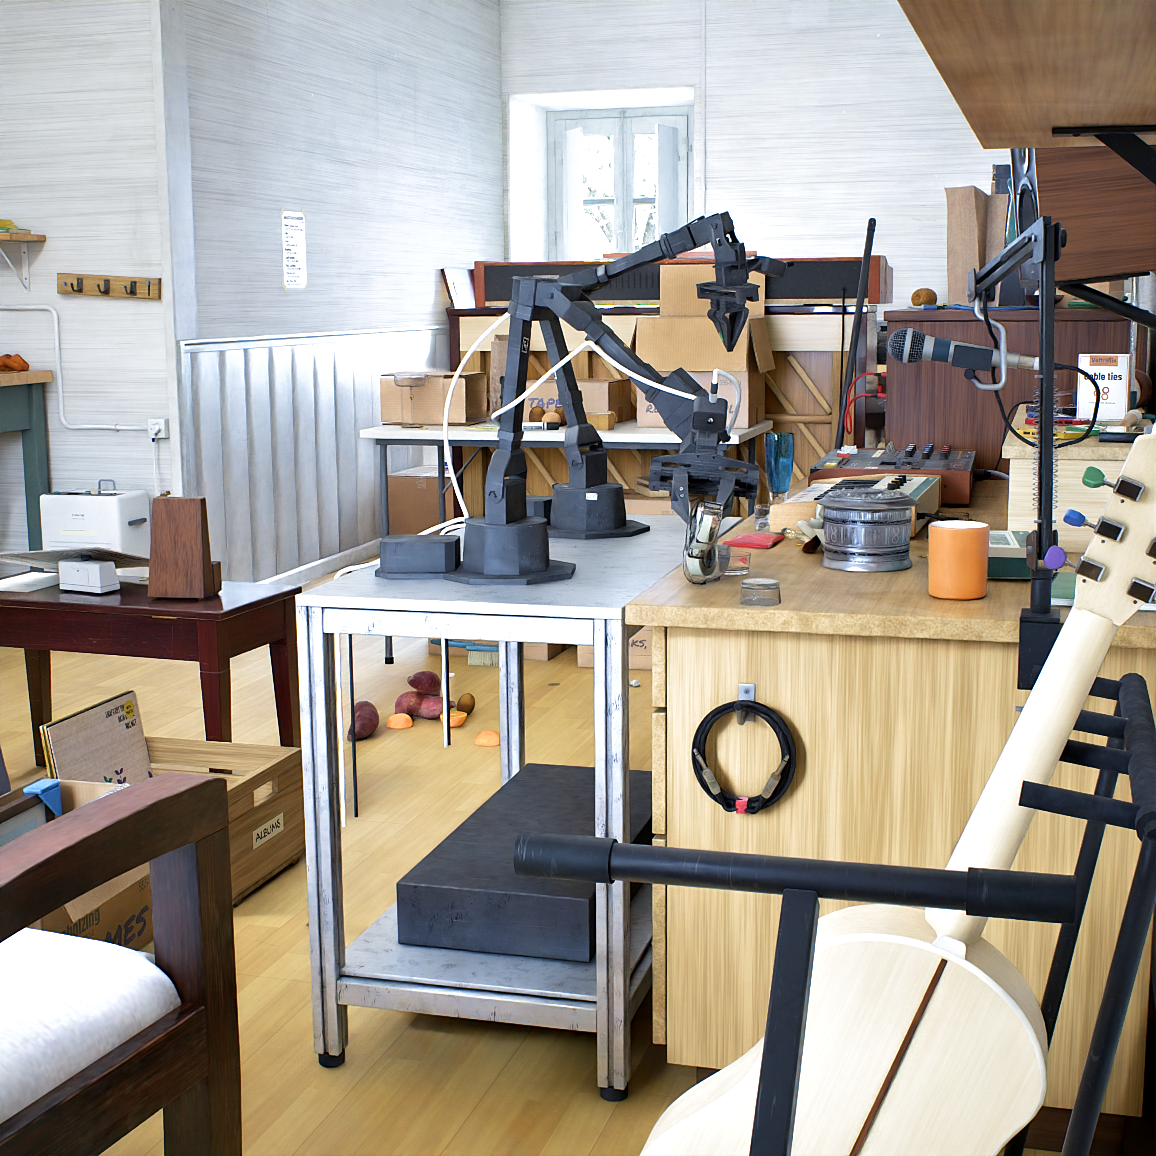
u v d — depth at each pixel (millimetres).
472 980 2455
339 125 7004
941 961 1526
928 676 2169
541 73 8894
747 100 8620
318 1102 2401
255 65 6262
